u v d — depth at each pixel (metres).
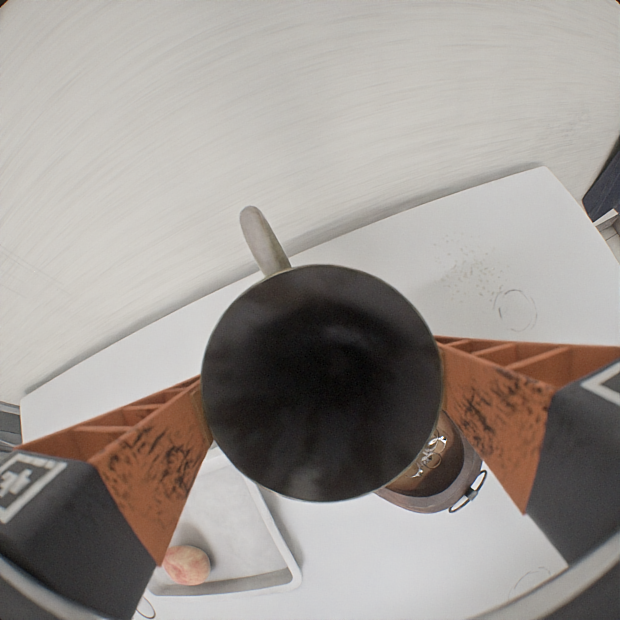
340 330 0.166
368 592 0.270
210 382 0.087
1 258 0.247
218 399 0.090
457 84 0.275
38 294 0.337
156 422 0.058
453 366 0.072
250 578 0.303
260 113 0.265
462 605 0.226
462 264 0.400
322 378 0.212
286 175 0.354
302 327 0.146
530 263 0.374
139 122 0.219
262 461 0.089
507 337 0.350
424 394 0.087
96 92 0.168
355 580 0.281
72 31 0.101
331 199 0.418
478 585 0.235
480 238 0.407
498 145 0.391
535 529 0.244
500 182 0.432
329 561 0.299
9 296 0.304
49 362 0.501
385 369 0.133
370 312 0.111
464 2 0.163
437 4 0.169
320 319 0.143
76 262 0.331
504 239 0.397
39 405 0.507
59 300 0.372
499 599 0.213
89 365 0.498
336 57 0.225
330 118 0.295
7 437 1.084
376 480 0.079
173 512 0.052
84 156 0.218
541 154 0.429
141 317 0.506
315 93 0.260
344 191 0.411
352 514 0.319
